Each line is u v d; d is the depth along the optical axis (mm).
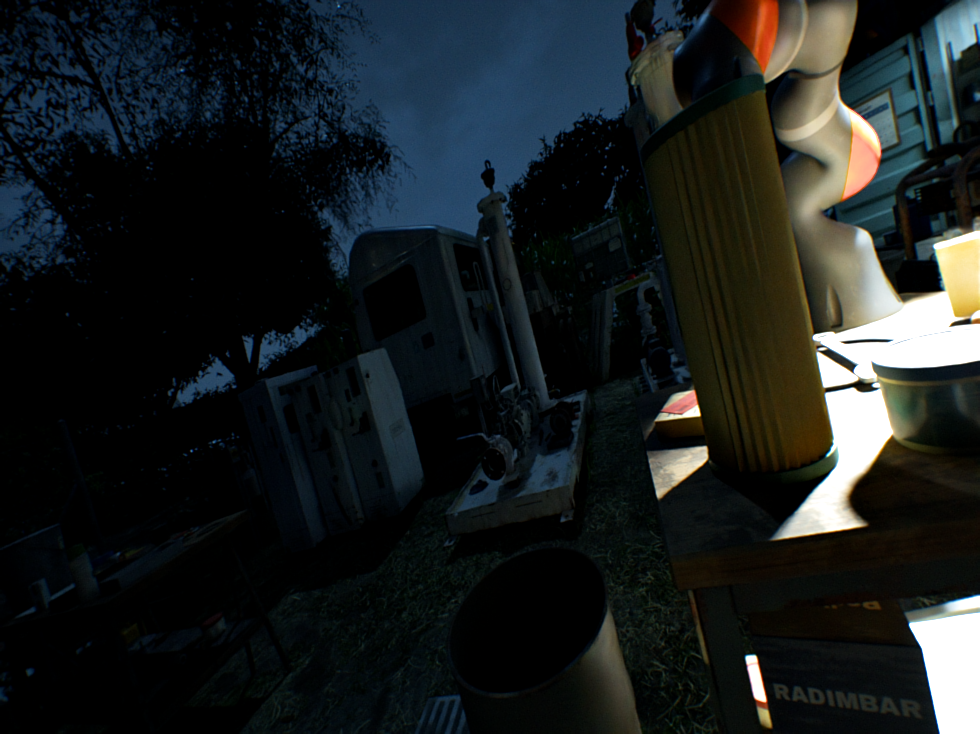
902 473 392
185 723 2117
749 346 439
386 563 2920
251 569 4110
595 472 2880
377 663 1927
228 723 1970
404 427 3976
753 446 458
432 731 1135
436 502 3687
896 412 422
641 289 3643
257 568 4059
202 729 2011
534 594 1021
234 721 1966
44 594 1900
